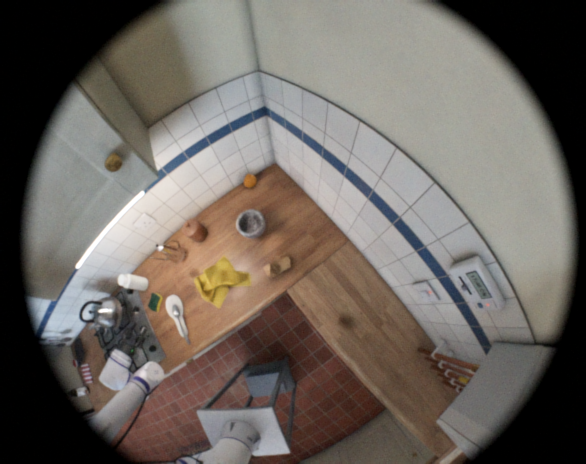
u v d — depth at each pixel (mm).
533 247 147
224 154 709
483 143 161
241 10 240
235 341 1483
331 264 785
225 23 259
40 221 120
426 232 385
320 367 1395
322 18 188
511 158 131
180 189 686
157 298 717
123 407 251
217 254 813
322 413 1230
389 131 307
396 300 722
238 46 352
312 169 688
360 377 619
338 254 799
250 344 1475
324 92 363
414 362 620
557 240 98
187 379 1331
